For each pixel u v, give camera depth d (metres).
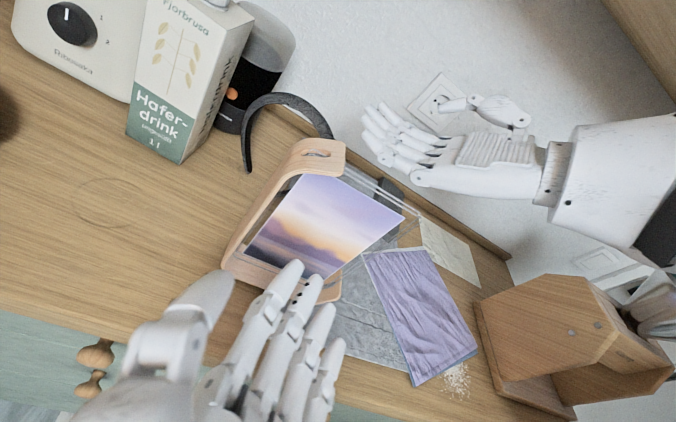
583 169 0.200
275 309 0.157
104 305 0.247
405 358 0.396
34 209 0.257
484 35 0.458
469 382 0.452
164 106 0.317
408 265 0.528
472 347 0.501
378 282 0.452
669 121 0.188
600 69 0.477
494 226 0.746
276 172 0.252
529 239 0.768
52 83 0.335
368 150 0.621
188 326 0.075
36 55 0.337
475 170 0.239
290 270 0.174
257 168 0.451
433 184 0.260
